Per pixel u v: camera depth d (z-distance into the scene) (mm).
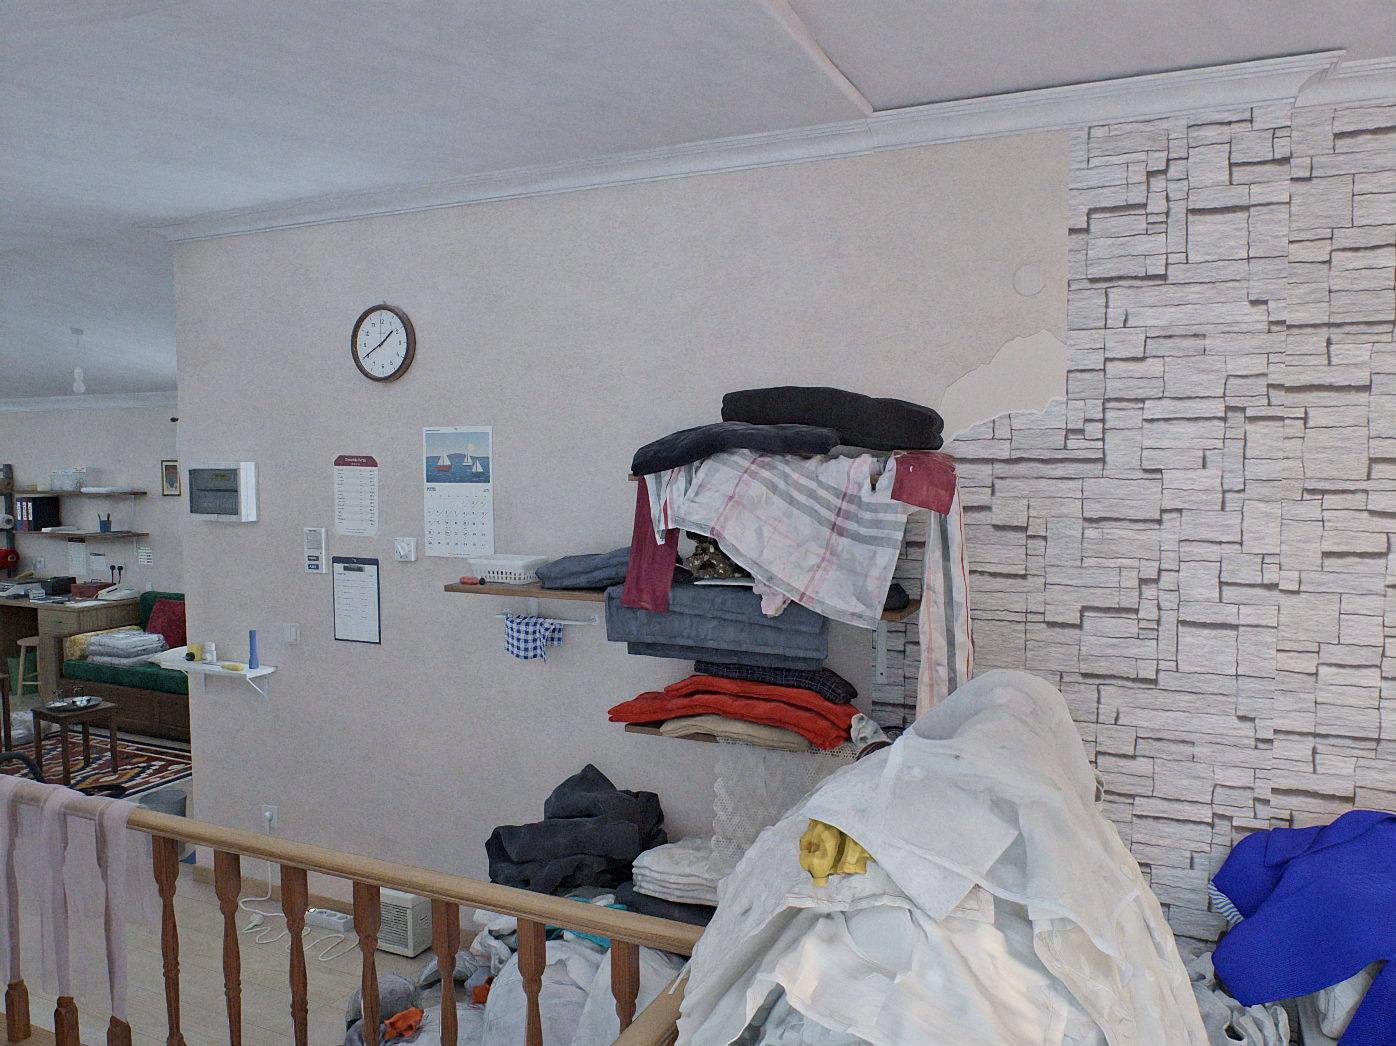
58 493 7528
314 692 4002
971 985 1300
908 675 3020
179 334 4196
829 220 3037
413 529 3750
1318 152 2603
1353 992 2350
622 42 2296
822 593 2753
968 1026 1279
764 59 2410
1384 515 2592
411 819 3838
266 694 4106
